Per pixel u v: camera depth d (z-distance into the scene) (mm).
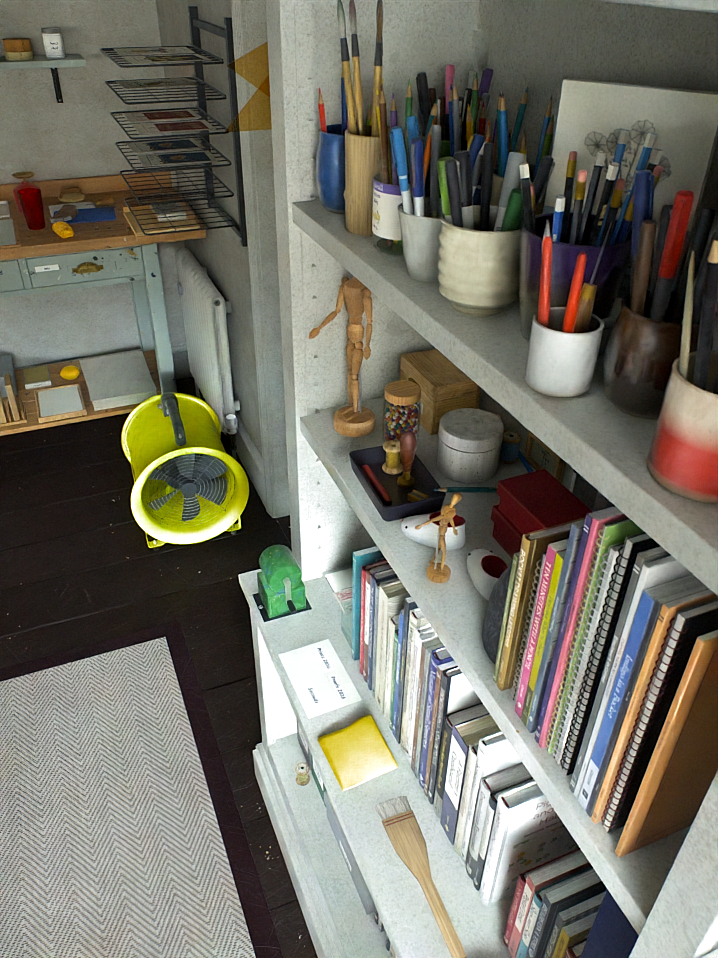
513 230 708
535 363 622
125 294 3350
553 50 952
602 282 650
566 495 954
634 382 577
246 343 2625
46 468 3016
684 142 701
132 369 3181
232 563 2569
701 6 398
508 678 812
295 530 1461
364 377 1311
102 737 1998
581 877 839
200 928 1615
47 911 1640
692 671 531
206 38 2264
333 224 1002
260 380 2473
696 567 488
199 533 2577
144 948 1582
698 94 677
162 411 2617
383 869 1038
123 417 3345
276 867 1729
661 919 598
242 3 1860
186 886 1686
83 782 1891
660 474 522
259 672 1633
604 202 603
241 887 1685
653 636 562
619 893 659
